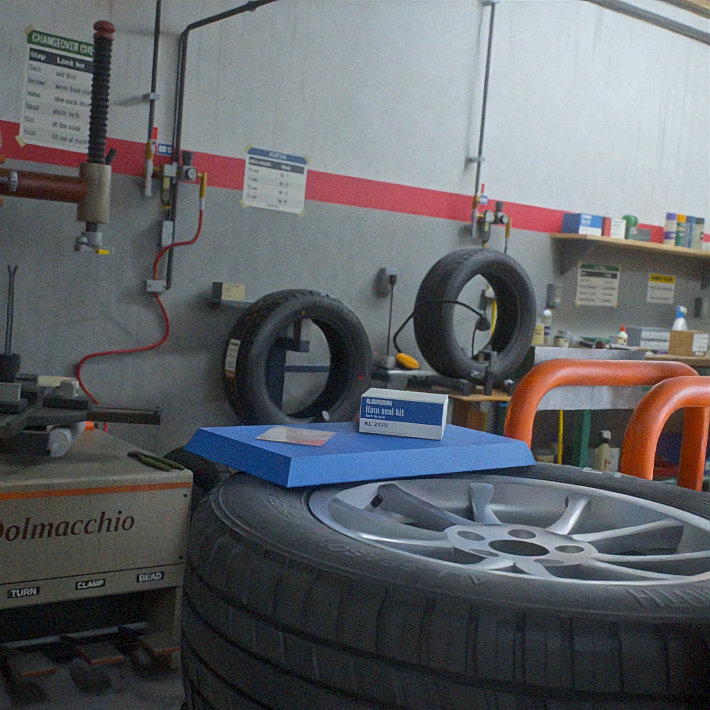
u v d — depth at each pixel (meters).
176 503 2.638
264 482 1.082
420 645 0.746
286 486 1.065
